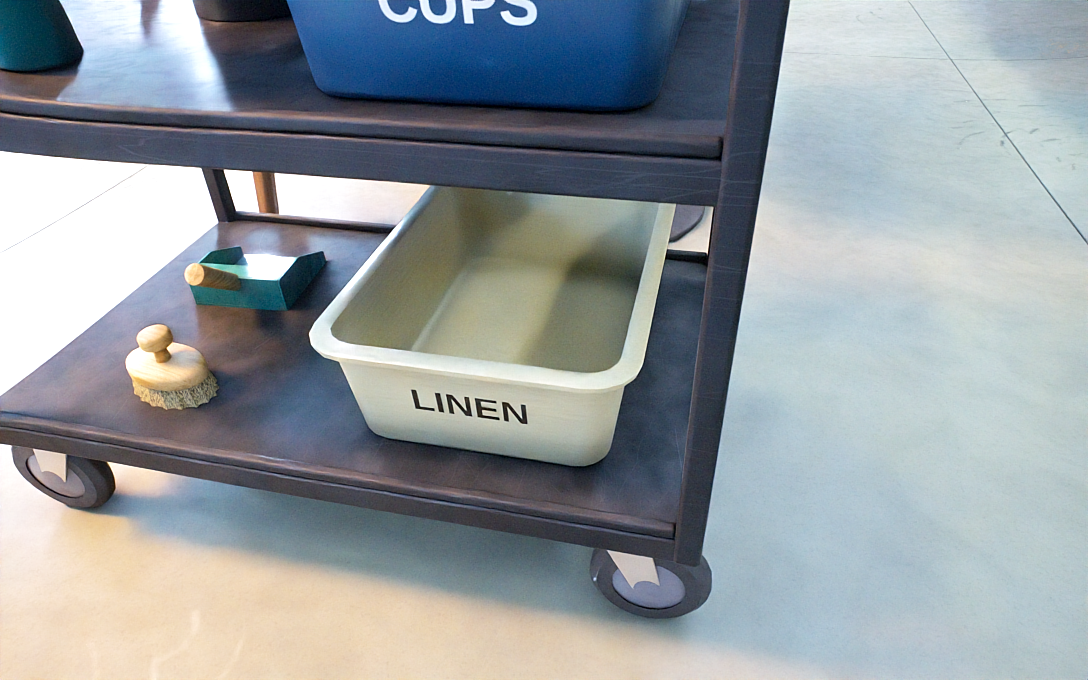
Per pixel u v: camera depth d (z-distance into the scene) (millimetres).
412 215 853
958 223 1447
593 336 865
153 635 768
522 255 999
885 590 787
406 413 699
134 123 502
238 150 491
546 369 615
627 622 767
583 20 447
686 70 560
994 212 1481
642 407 767
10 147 536
